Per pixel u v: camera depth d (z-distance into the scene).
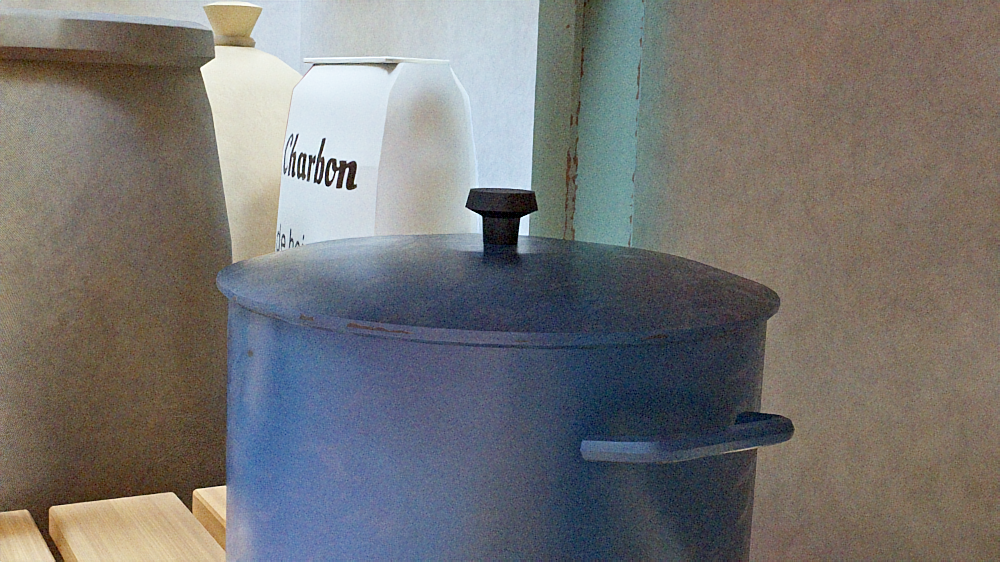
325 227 1.056
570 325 0.461
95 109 0.935
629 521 0.482
